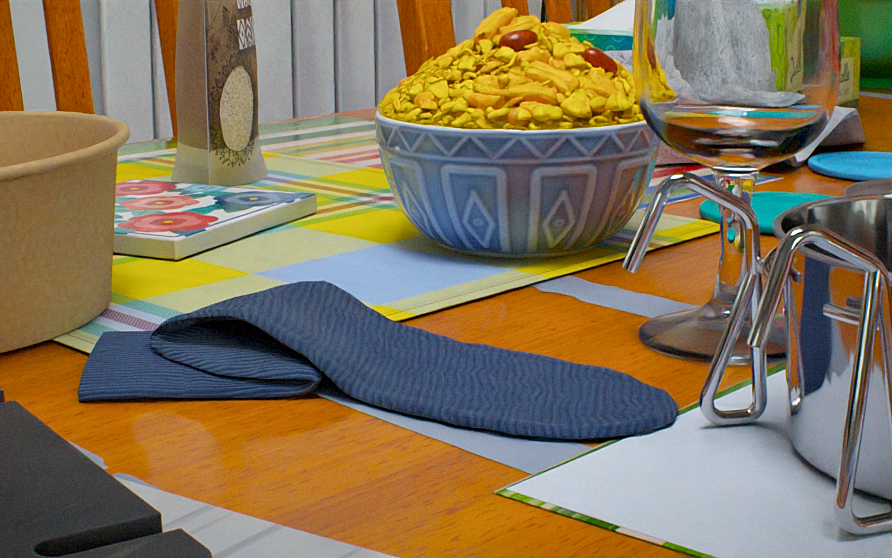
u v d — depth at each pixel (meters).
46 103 1.629
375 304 0.501
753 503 0.327
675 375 0.425
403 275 0.541
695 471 0.347
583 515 0.323
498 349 0.442
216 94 0.697
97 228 0.474
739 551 0.301
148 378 0.413
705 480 0.341
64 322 0.464
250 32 0.729
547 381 0.410
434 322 0.484
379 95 1.896
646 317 0.487
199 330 0.446
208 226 0.585
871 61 1.147
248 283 0.532
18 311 0.447
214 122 0.698
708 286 0.527
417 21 1.218
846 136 0.835
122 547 0.242
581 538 0.313
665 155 0.769
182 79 0.711
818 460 0.339
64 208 0.452
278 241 0.601
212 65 0.692
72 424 0.386
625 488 0.338
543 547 0.309
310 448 0.369
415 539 0.314
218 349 0.428
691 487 0.337
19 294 0.446
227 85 0.704
